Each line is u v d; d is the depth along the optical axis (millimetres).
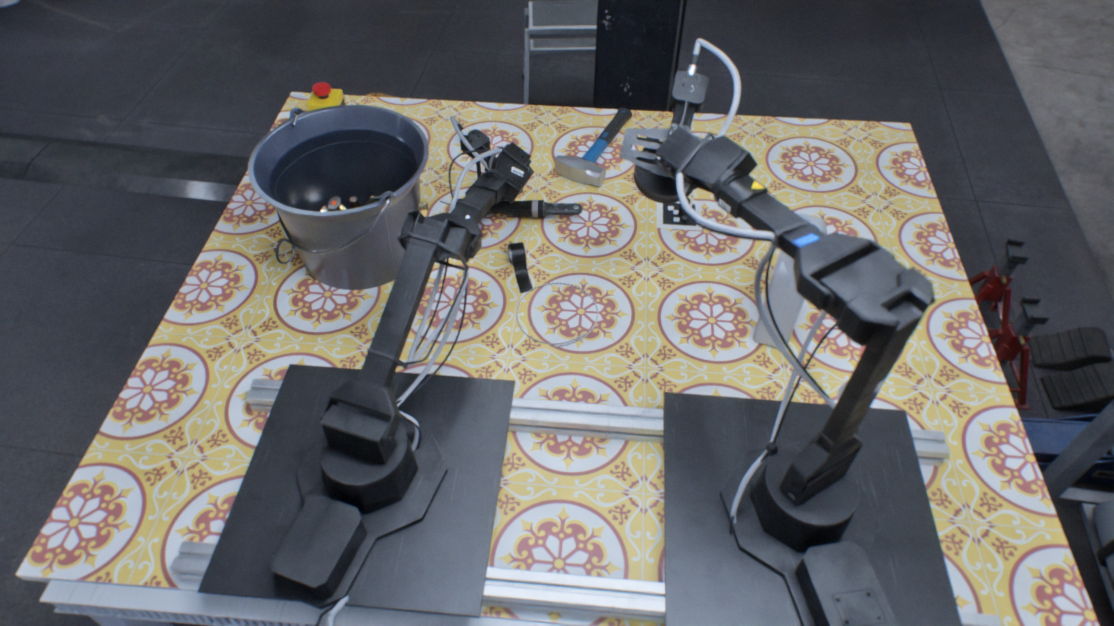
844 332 782
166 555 1103
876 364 802
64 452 2238
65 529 1130
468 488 1119
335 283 1432
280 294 1439
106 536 1123
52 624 1916
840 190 1634
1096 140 3210
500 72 3581
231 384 1301
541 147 1738
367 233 1283
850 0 4021
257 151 1360
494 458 1152
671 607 1004
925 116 3332
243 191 1637
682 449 1161
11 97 3442
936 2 3999
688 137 968
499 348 1351
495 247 1522
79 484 1179
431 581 1028
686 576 1032
